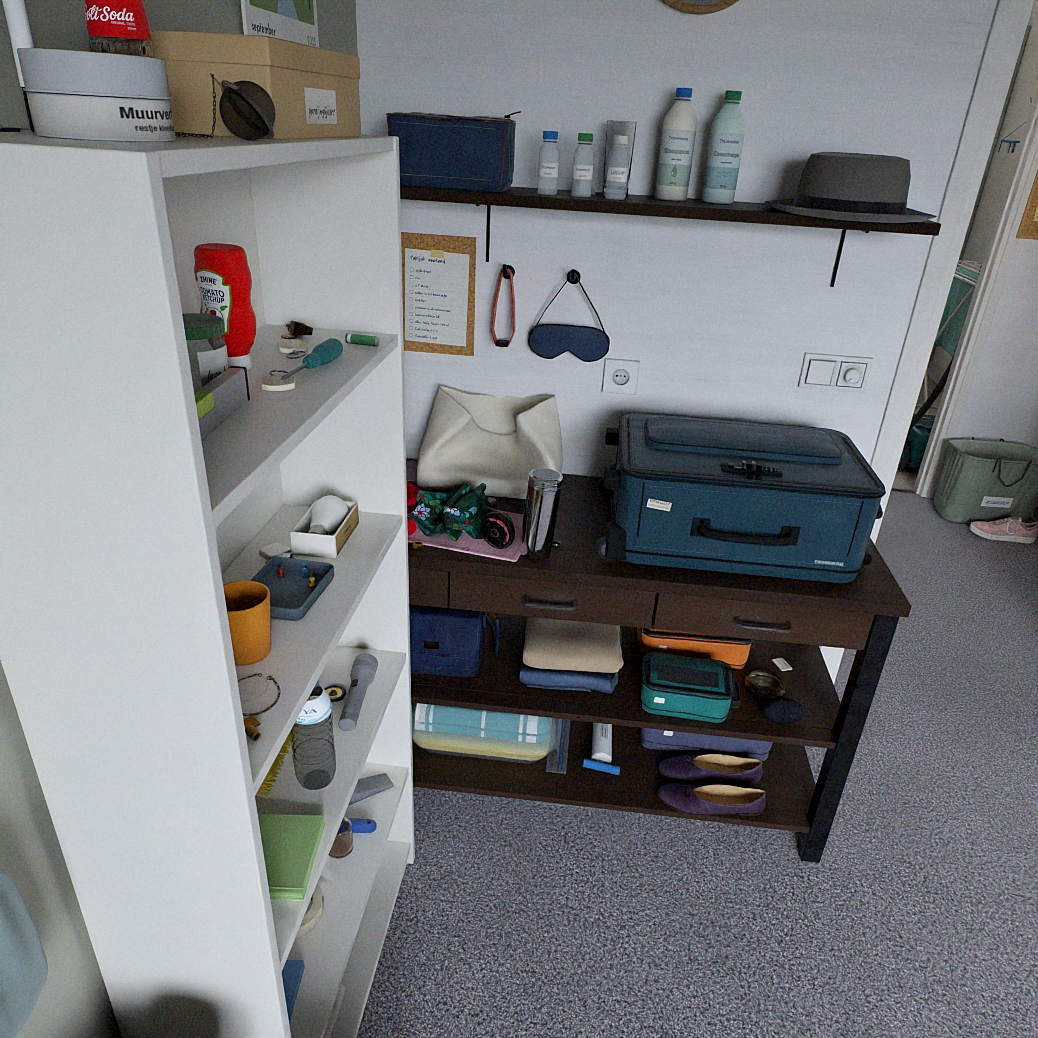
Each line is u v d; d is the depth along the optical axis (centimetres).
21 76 64.9
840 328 177.0
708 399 187.5
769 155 162.7
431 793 199.1
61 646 72.8
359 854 146.1
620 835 190.6
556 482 150.8
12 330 59.0
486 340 186.4
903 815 201.1
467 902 172.1
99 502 65.2
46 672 74.5
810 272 172.3
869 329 176.5
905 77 154.1
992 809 204.6
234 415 88.0
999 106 154.4
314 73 86.8
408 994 153.5
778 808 186.5
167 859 85.3
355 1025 141.1
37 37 73.7
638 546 155.1
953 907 177.7
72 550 67.7
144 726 76.5
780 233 169.3
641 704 177.6
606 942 165.5
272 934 91.1
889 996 158.4
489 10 156.0
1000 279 333.5
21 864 82.3
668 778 192.1
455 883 176.2
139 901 89.2
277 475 135.8
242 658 98.5
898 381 180.0
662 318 180.0
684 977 159.6
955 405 359.7
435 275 179.8
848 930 171.1
